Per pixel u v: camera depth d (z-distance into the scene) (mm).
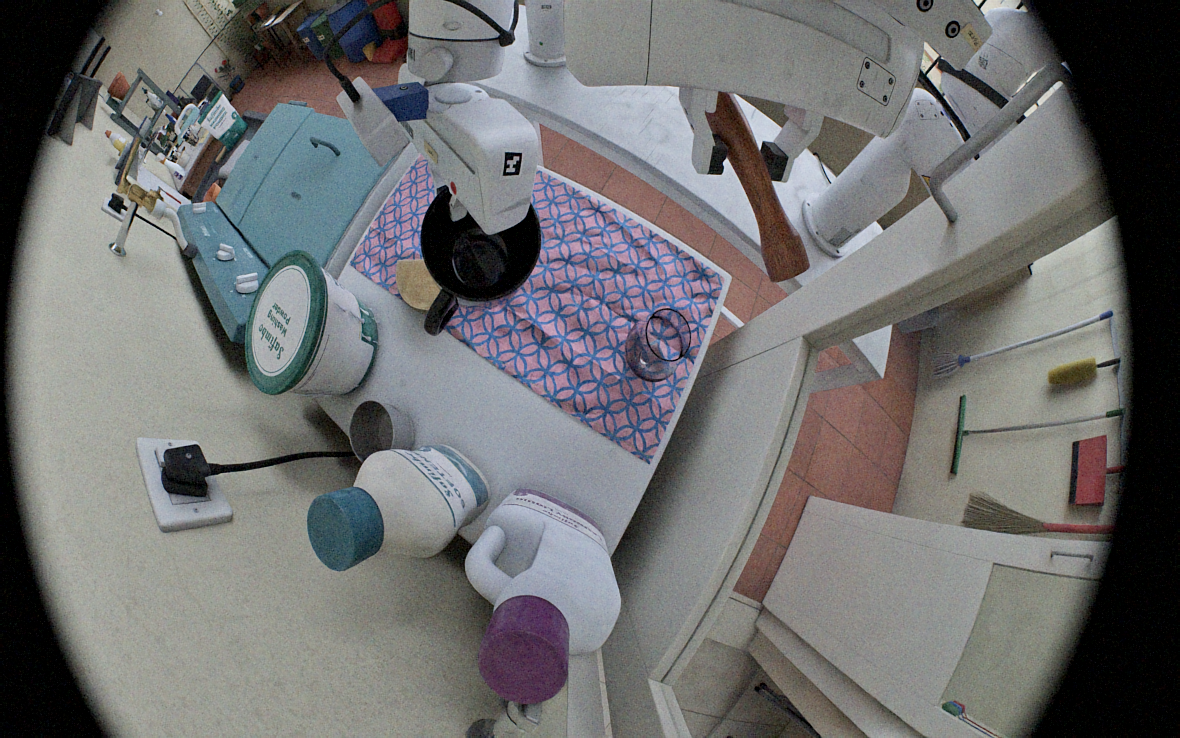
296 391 297
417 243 445
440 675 205
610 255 437
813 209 423
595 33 88
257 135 529
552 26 412
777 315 365
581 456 398
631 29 86
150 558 61
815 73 83
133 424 98
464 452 400
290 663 114
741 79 96
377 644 192
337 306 315
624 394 408
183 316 278
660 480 540
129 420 94
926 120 149
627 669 279
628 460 397
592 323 422
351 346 350
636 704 222
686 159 450
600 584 209
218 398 259
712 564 263
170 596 61
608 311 424
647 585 366
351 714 116
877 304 178
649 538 449
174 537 93
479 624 308
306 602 172
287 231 461
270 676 93
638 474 394
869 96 80
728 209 436
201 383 241
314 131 506
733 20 76
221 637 81
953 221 94
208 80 1358
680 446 527
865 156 274
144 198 160
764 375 342
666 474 526
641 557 437
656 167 446
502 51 164
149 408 129
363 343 378
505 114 185
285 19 1216
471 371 415
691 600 259
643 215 1379
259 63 1808
